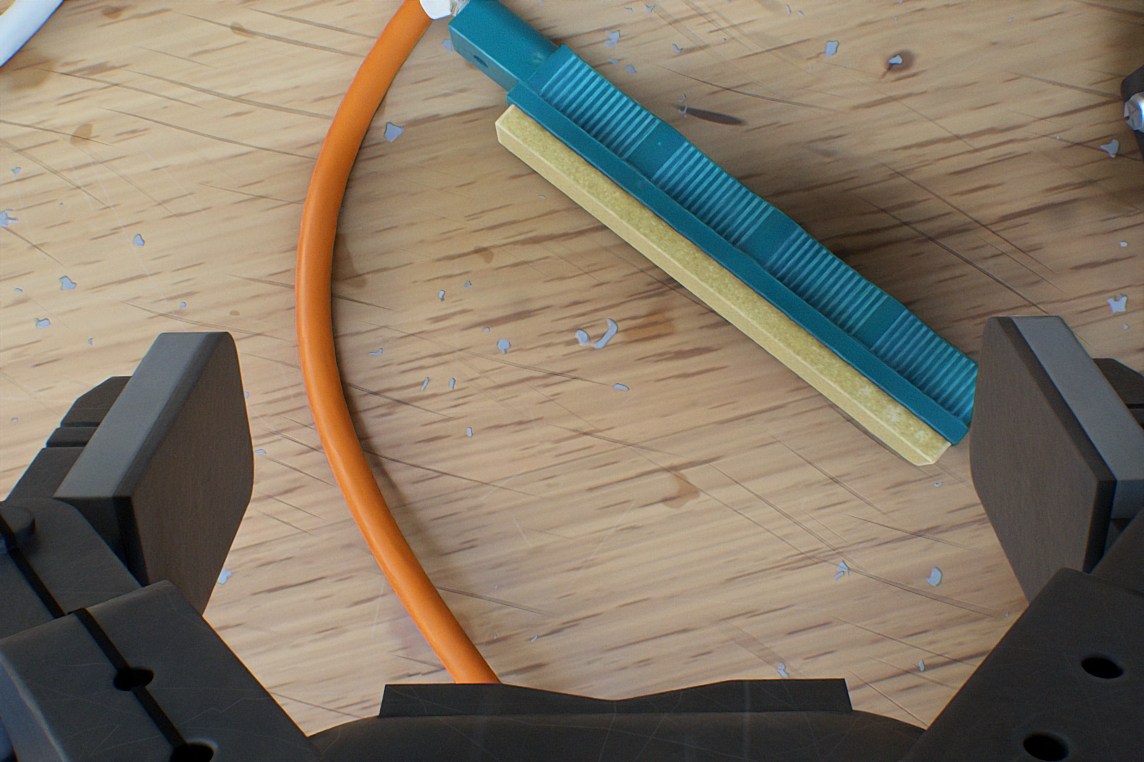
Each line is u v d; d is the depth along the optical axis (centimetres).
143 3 26.2
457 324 25.7
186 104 26.1
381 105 26.0
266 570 25.4
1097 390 13.2
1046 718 8.2
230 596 25.4
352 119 25.3
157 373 14.0
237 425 15.4
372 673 25.2
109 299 25.8
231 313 25.8
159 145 26.0
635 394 25.5
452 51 26.0
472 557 25.4
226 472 14.9
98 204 26.0
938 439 23.6
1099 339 25.4
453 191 25.9
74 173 26.0
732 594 25.2
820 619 25.1
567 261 25.7
